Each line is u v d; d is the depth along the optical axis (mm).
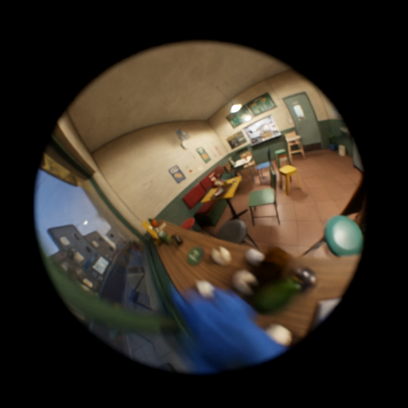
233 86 806
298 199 897
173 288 268
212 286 211
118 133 818
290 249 609
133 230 842
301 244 532
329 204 374
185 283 268
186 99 1024
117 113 443
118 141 922
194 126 2193
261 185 1887
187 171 1973
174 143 1748
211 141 2685
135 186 1249
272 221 1060
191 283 257
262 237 1006
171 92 663
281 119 1134
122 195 1097
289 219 856
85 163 315
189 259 361
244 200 1918
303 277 57
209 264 292
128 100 371
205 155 2410
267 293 85
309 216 613
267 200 910
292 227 753
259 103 1134
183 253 430
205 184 2257
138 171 1273
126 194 1145
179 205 1812
